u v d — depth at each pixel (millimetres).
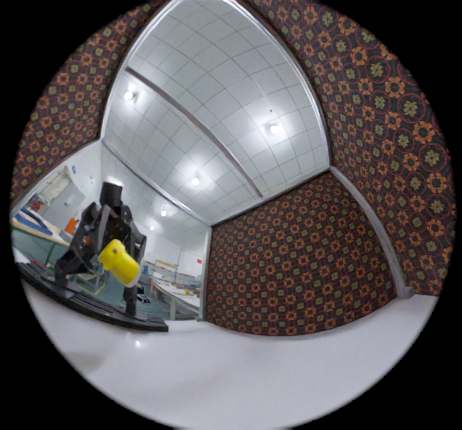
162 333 156
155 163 2314
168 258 5908
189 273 6686
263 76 770
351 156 237
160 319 249
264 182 2970
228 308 475
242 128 1832
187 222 4594
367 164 146
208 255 868
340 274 229
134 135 1453
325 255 340
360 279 129
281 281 422
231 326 369
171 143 1965
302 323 198
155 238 5711
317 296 249
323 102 174
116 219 124
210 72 713
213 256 838
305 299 280
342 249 283
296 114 1360
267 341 186
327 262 313
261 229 698
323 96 141
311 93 173
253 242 682
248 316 378
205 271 756
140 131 1442
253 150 2248
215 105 1389
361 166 192
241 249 710
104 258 52
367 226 203
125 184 2665
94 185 1620
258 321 328
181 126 1677
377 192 129
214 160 2461
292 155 2227
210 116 1588
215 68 639
